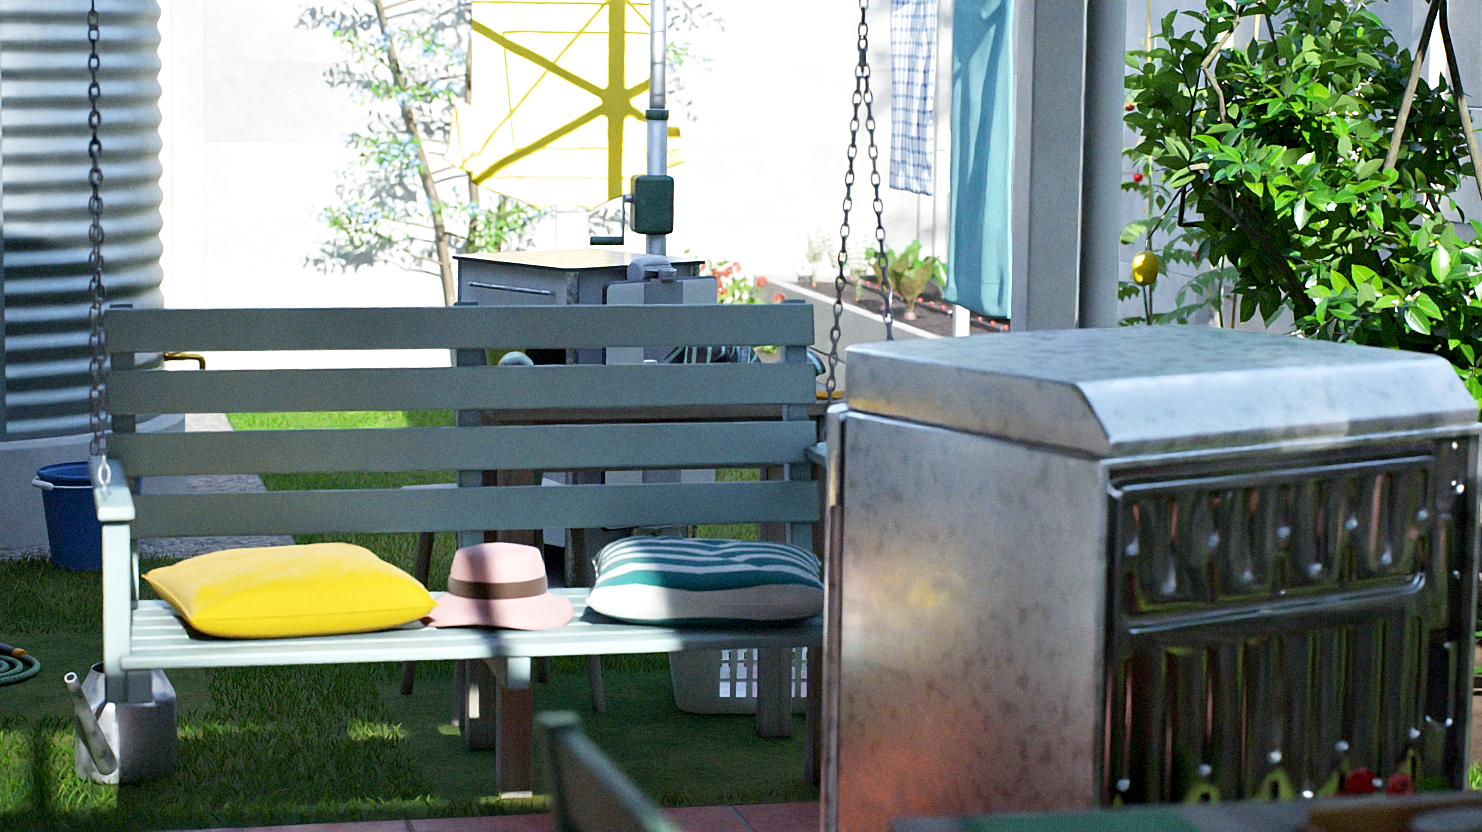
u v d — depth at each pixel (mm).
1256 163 6164
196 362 12273
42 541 8441
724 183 12723
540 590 5087
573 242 12563
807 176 12801
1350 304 5963
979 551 4318
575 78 8554
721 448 5481
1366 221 6224
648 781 5935
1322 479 4355
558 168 8576
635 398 5449
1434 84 8390
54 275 8463
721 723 6430
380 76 12342
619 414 5718
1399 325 6193
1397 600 4472
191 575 4997
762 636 5010
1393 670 4484
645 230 7846
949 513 4367
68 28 8420
